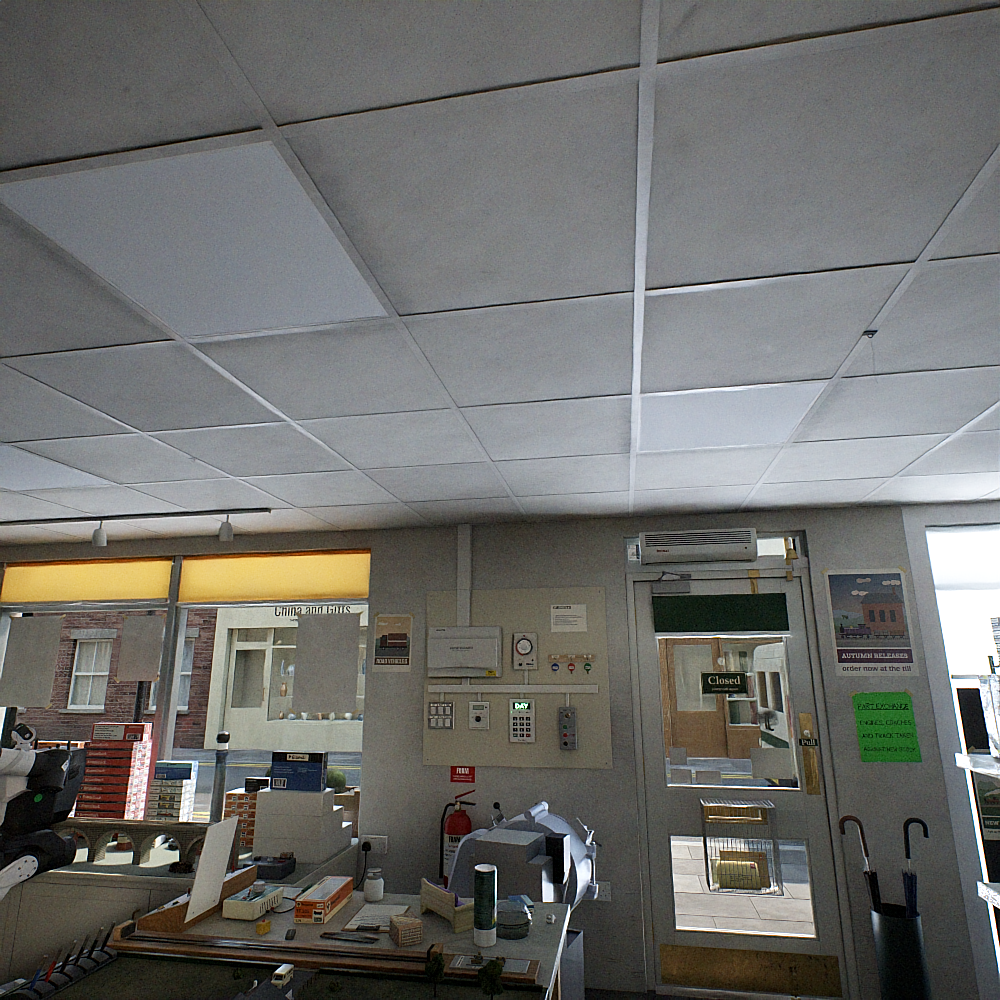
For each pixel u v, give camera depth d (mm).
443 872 3550
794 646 3543
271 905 2020
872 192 1214
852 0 864
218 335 1719
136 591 4358
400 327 1681
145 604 4350
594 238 1341
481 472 2936
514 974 1557
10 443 2526
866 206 1251
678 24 896
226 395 2100
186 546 4324
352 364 1888
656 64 952
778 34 910
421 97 1008
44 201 1227
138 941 1756
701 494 3325
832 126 1065
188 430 2397
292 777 3443
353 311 1609
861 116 1046
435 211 1260
